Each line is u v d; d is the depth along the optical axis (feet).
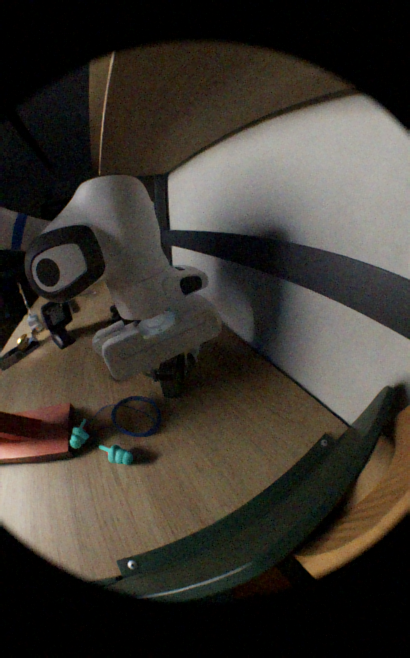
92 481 0.574
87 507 0.458
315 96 0.331
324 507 0.171
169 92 0.425
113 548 0.325
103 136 0.720
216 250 1.350
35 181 6.974
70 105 2.620
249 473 0.645
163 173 1.861
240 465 0.685
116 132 0.714
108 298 2.483
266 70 0.259
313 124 0.464
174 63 0.250
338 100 0.296
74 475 0.577
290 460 0.667
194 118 0.675
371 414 0.360
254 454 0.727
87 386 1.105
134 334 0.827
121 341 0.810
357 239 0.574
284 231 0.921
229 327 1.750
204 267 1.852
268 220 0.990
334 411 0.872
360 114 0.272
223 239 1.234
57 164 6.743
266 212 0.979
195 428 0.880
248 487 0.586
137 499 0.537
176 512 0.500
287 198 0.812
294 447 0.723
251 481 0.609
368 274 0.495
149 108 0.533
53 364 1.272
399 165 0.275
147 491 0.576
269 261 0.940
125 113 0.537
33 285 0.509
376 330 0.598
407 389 0.464
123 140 0.844
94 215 0.490
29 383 1.053
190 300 0.965
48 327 1.244
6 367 1.145
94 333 1.693
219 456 0.735
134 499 0.535
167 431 0.863
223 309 1.759
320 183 0.613
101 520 0.422
